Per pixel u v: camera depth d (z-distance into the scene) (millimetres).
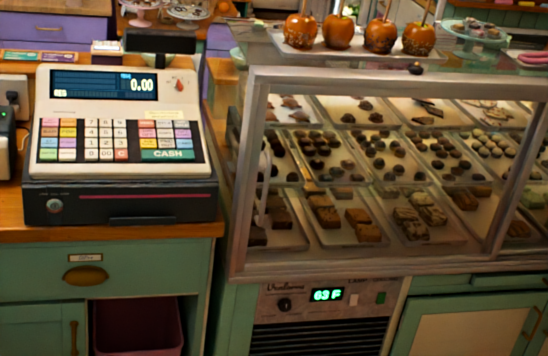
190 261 1509
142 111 1512
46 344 1555
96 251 1436
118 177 1362
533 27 3473
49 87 1482
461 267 1704
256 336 1699
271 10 6168
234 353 1710
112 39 3813
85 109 1481
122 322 2002
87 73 1512
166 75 1561
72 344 1508
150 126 1461
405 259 1654
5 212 1386
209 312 1800
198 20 3210
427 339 1824
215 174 1431
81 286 1443
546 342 1955
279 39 1455
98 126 1445
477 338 1871
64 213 1349
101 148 1386
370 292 1702
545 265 1770
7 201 1422
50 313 1500
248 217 1471
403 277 1701
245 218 1471
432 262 1678
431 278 1726
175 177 1393
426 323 1787
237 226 1467
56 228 1366
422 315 1767
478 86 1413
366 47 1481
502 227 1668
